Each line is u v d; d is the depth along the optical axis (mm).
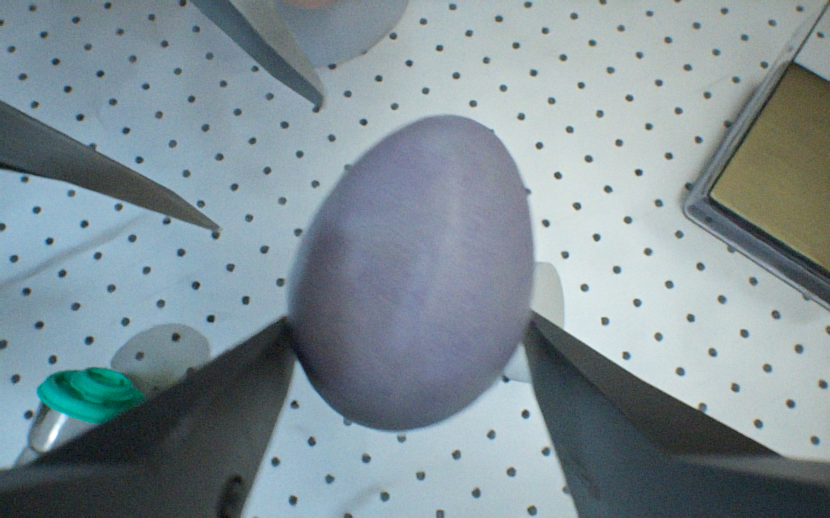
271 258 291
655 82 317
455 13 322
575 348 90
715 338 281
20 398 276
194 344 281
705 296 286
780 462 52
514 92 311
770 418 273
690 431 64
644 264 290
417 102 310
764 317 284
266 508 264
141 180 85
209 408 73
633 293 286
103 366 279
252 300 286
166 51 317
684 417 67
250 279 288
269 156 303
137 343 281
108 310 285
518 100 310
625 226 294
